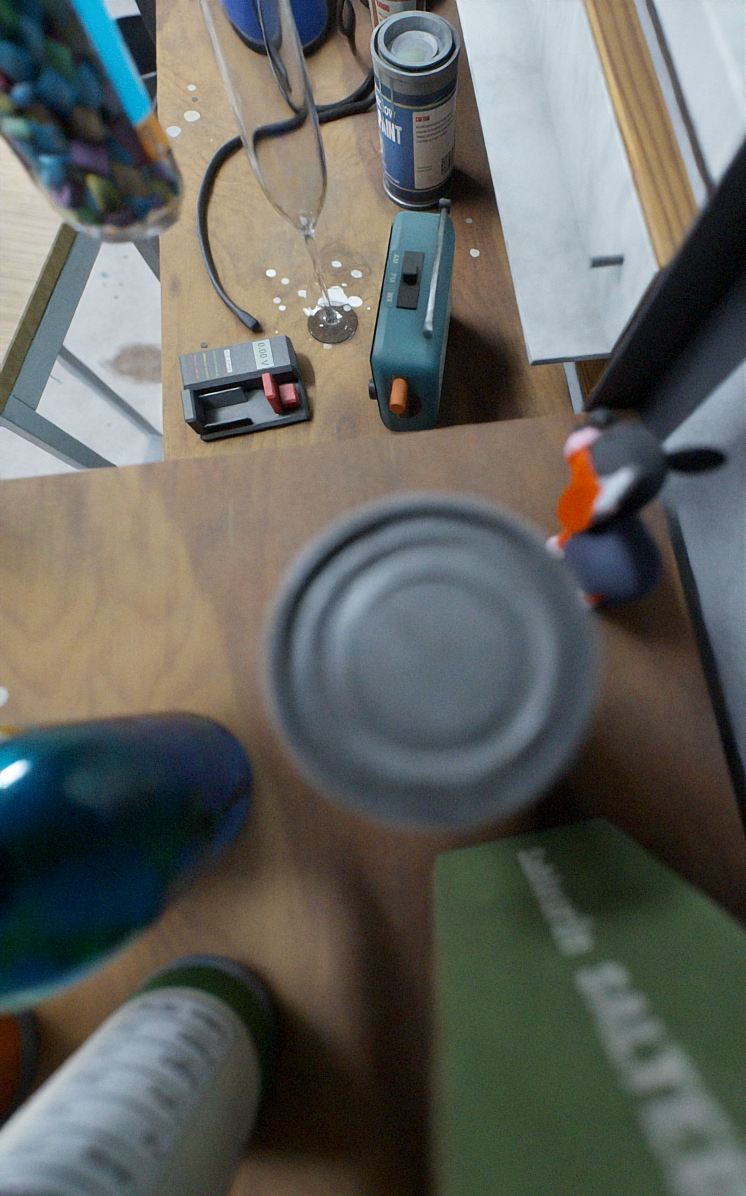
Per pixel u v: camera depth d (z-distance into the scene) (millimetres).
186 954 167
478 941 112
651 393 202
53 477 204
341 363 400
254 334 406
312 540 199
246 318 397
